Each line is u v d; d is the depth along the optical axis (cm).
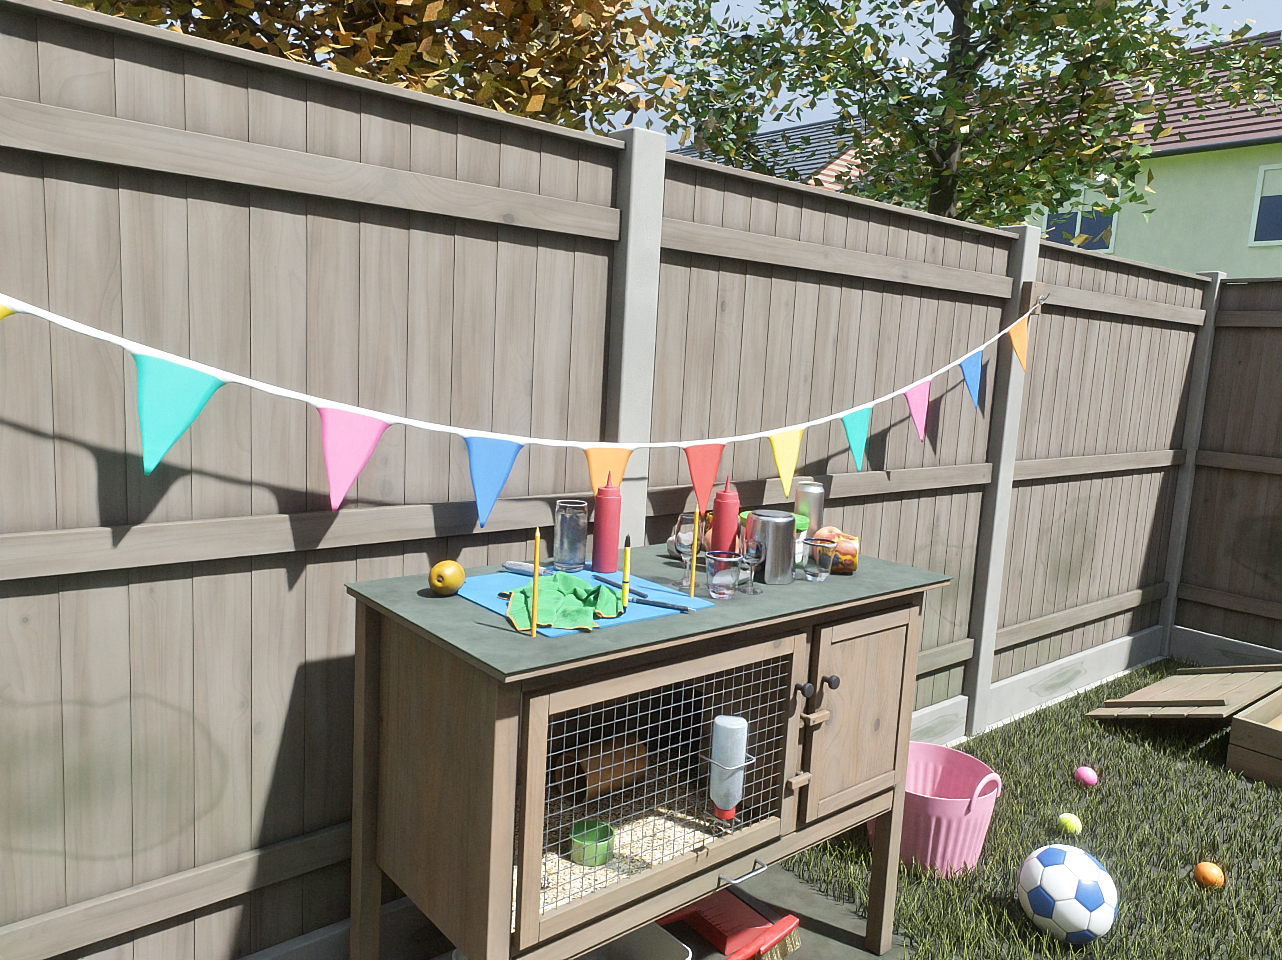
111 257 150.9
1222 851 267.6
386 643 171.5
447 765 155.6
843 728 192.1
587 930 154.9
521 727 201.2
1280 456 422.9
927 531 316.7
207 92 156.5
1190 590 451.4
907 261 284.2
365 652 172.1
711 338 239.0
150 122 151.8
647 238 214.4
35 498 148.9
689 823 194.6
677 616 162.1
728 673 198.1
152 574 161.3
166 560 160.3
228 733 173.6
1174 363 428.8
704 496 230.3
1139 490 424.1
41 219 144.4
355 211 175.2
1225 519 440.7
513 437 192.0
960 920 226.8
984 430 331.2
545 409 208.9
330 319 174.9
